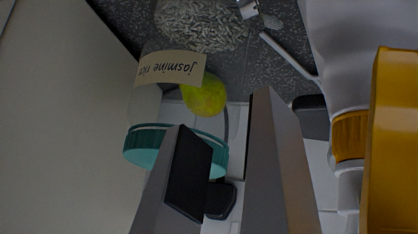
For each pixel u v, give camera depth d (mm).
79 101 390
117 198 469
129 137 325
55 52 350
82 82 393
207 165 147
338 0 156
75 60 380
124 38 482
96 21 409
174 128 145
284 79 523
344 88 158
